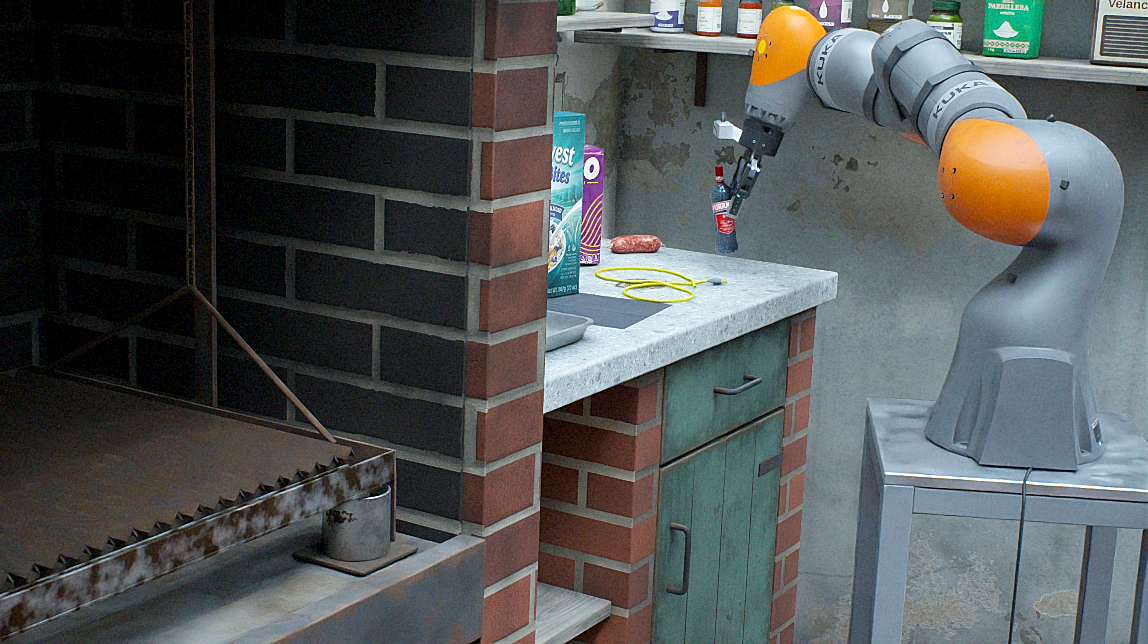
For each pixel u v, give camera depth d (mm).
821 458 3524
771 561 3173
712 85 3513
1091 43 2939
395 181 1938
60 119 2208
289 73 1993
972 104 2414
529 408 2006
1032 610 3338
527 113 1910
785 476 3169
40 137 2233
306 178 2006
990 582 3374
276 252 2050
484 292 1904
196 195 2057
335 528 1902
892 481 2243
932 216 3311
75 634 1706
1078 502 2223
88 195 2204
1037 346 2289
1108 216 2280
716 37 3328
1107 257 2308
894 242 3361
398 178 1935
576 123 2812
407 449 1994
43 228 2259
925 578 3446
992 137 2276
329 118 1973
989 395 2301
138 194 2156
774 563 3191
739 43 3230
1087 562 2588
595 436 2691
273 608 1789
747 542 3067
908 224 3340
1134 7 2893
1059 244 2294
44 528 1665
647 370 2584
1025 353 2266
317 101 1978
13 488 1774
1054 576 3303
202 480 1802
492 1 1835
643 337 2601
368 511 1896
